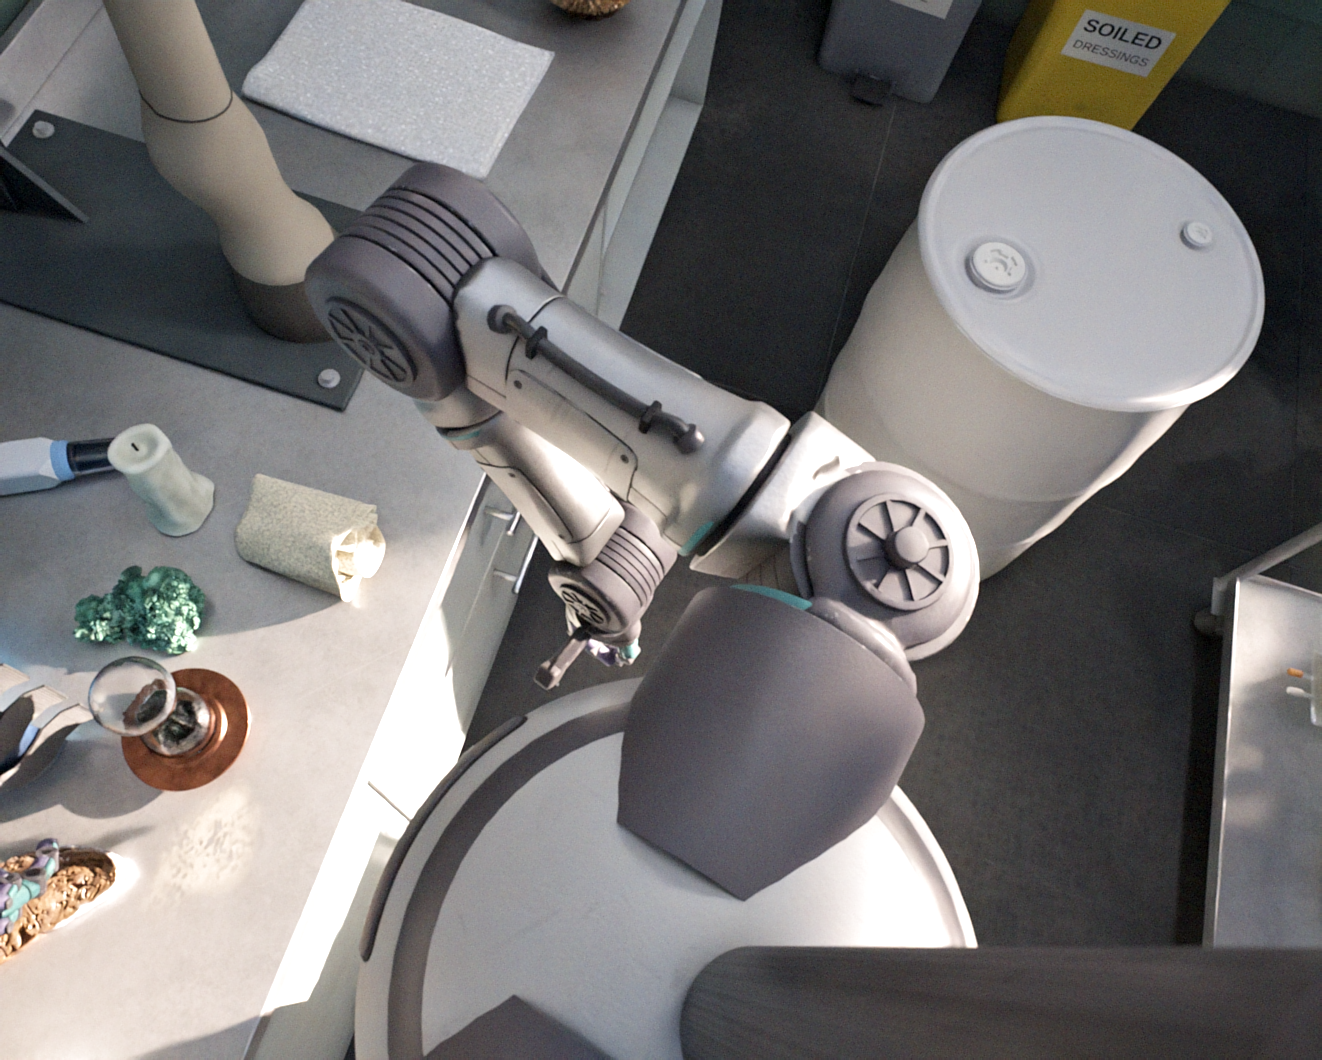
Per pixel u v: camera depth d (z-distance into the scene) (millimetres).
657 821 357
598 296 1564
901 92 2394
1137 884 1739
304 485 927
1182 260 1341
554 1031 326
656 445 424
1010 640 1893
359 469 938
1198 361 1279
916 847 393
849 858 369
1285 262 2318
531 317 438
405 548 912
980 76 2459
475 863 367
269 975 770
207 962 769
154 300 979
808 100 2376
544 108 1128
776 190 2262
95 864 778
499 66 1133
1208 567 1992
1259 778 1652
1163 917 1722
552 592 1847
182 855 797
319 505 878
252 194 845
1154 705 1869
